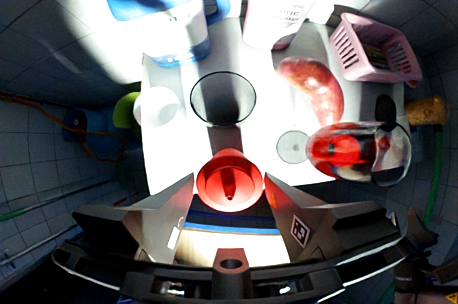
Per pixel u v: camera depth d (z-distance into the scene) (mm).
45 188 434
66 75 344
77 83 426
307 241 62
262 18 182
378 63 277
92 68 367
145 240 55
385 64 276
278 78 278
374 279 496
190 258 378
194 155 282
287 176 290
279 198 94
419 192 395
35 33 123
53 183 487
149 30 148
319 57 277
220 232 382
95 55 307
